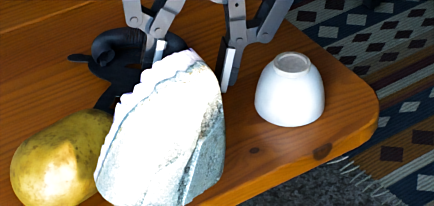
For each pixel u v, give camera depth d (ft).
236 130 3.076
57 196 2.661
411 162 6.586
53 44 3.390
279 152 3.004
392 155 6.635
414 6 7.909
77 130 2.713
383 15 7.817
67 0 3.582
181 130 2.506
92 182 2.718
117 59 3.275
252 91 3.214
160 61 2.516
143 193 2.547
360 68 7.322
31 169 2.658
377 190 6.415
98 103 3.006
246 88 3.225
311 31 7.657
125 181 2.536
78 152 2.675
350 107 3.160
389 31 7.661
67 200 2.681
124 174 2.533
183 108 2.488
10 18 3.499
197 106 2.502
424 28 7.692
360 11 7.855
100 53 3.180
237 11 2.515
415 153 6.651
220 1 2.522
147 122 2.485
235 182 2.909
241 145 3.026
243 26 2.553
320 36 7.610
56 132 2.720
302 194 6.386
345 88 3.229
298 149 3.015
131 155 2.513
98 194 2.869
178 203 2.604
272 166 2.960
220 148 2.672
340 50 7.481
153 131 2.489
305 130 3.078
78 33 3.436
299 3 7.933
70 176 2.653
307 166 3.023
